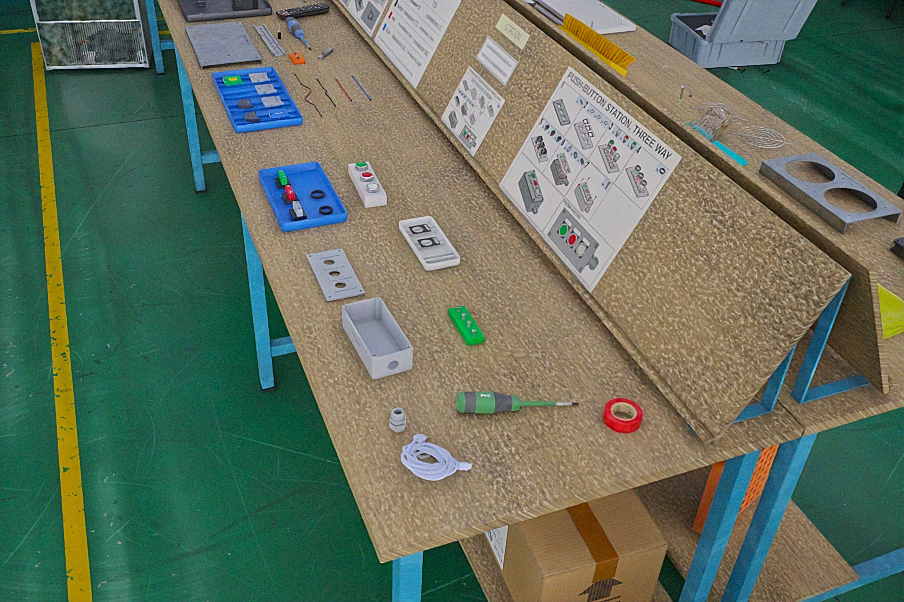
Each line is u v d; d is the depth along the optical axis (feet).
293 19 8.964
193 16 9.047
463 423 4.650
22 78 14.020
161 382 8.600
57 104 13.335
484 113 6.828
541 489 4.313
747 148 7.331
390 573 6.973
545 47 6.375
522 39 6.625
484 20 7.110
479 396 4.664
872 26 17.636
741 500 5.132
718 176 4.853
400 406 4.732
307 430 8.170
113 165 11.935
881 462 8.151
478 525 4.128
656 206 5.178
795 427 4.730
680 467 4.491
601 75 6.157
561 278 5.737
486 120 6.786
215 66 8.216
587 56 6.193
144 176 11.736
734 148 7.321
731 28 14.744
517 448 4.524
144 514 7.330
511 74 6.649
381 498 4.227
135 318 9.364
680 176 5.076
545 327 5.324
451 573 6.997
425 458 4.443
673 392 4.768
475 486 4.311
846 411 4.846
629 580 5.838
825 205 6.436
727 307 4.624
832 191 6.809
